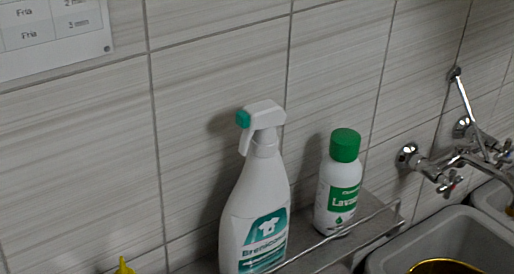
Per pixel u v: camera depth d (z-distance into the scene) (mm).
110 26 560
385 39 842
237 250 741
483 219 1265
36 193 606
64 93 566
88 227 676
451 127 1120
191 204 768
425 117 1036
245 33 670
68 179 622
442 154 1157
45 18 512
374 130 952
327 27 752
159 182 711
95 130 611
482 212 1284
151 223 738
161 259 787
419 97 987
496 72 1119
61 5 515
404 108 975
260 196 710
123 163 658
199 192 765
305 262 834
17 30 502
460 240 1326
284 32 708
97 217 676
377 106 921
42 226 633
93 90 584
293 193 901
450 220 1267
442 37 934
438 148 1132
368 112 914
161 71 625
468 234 1301
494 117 1222
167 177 714
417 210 1223
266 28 686
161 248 775
